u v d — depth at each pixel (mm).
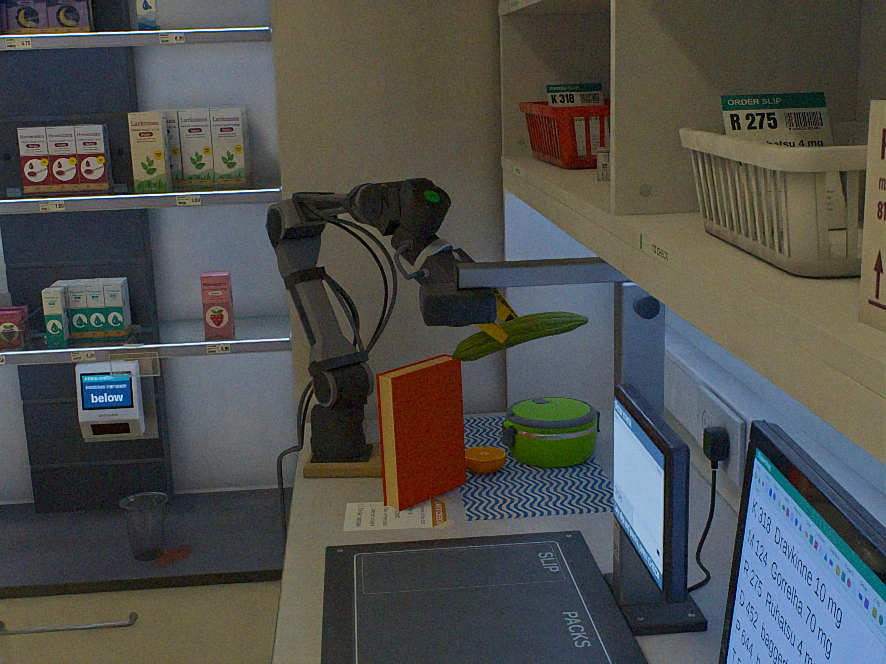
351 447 1814
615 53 1126
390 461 1643
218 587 2215
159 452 2525
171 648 2236
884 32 1090
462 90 1985
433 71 1973
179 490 2632
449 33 1961
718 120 1149
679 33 1126
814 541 825
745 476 985
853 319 671
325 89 1965
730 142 862
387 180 2010
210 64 2420
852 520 760
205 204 2240
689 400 1628
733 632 998
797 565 855
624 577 1301
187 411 2591
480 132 2004
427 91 1980
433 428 1672
